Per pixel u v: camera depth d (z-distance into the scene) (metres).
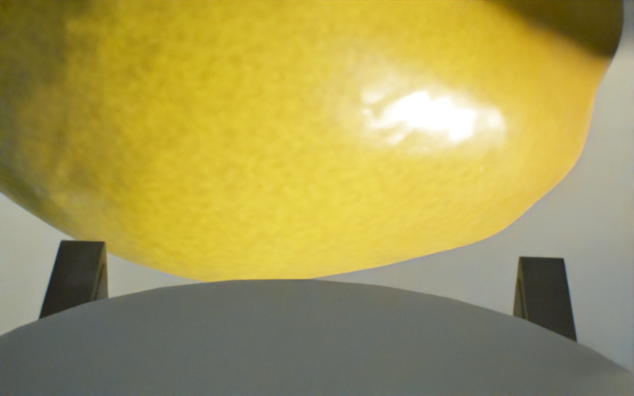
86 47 0.202
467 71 0.214
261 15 0.201
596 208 0.291
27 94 0.208
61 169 0.214
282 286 0.141
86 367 0.132
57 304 0.164
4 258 0.298
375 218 0.220
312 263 0.226
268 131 0.205
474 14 0.216
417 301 0.140
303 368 0.129
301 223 0.216
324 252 0.223
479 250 0.294
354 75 0.206
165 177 0.209
